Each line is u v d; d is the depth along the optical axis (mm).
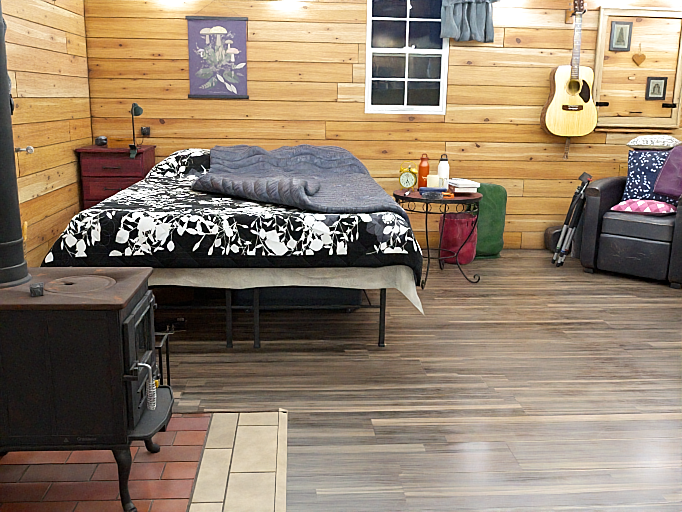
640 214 4369
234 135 4977
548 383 2790
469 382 2787
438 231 5264
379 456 2195
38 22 3861
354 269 3005
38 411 1757
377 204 3088
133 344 1798
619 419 2481
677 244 4175
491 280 4386
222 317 3553
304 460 2163
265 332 3338
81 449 1784
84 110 4725
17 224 1836
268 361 2971
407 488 2016
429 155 5116
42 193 3932
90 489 1959
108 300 1717
